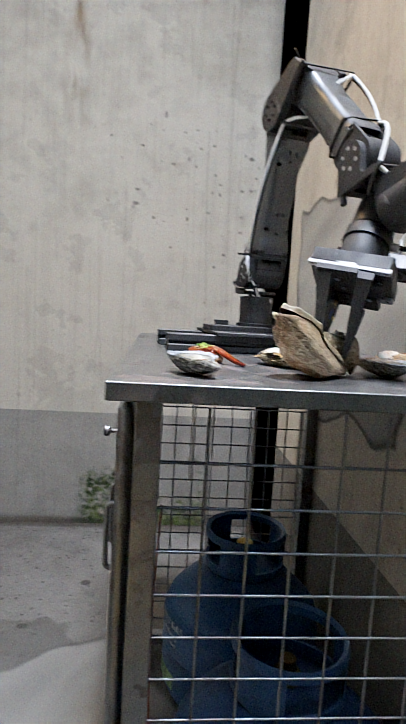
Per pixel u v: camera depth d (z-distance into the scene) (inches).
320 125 29.03
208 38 81.55
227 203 84.68
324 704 30.58
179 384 19.82
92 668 53.79
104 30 80.15
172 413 87.88
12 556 75.99
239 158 84.03
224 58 82.09
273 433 74.64
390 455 37.47
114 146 82.21
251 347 35.39
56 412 86.22
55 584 69.24
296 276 66.32
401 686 34.17
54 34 79.62
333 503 48.65
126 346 85.95
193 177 83.77
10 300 83.56
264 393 20.09
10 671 52.65
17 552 77.27
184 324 86.34
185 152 83.22
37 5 78.95
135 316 85.51
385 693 36.36
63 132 81.33
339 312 49.62
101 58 80.57
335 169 53.06
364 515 41.48
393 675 35.34
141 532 21.13
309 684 28.34
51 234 82.93
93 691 50.63
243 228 85.36
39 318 84.26
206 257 85.39
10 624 60.23
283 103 31.70
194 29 81.23
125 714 21.99
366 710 32.87
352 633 42.66
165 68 81.52
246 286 36.96
